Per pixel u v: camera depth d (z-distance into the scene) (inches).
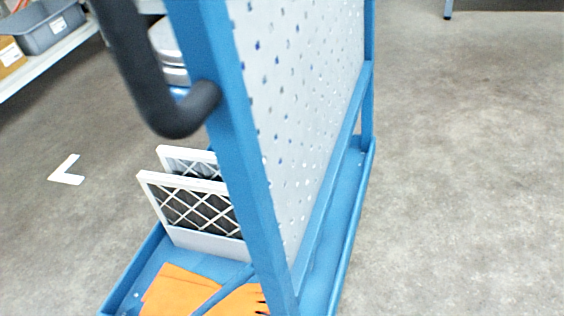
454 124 55.69
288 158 19.66
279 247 17.32
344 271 34.64
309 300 34.05
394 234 43.65
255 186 13.87
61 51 75.82
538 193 45.02
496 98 58.71
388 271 40.45
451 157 51.07
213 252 38.43
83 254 47.35
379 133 56.42
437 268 39.94
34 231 51.23
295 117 19.95
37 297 43.70
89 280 44.47
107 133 65.54
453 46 71.28
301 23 19.09
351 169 44.99
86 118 69.88
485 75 63.39
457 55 68.88
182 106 9.97
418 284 38.96
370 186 49.30
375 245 42.95
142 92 8.39
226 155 12.95
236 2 12.64
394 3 88.16
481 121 55.40
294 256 22.91
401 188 48.38
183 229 37.31
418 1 87.32
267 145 16.74
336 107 28.99
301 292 22.17
